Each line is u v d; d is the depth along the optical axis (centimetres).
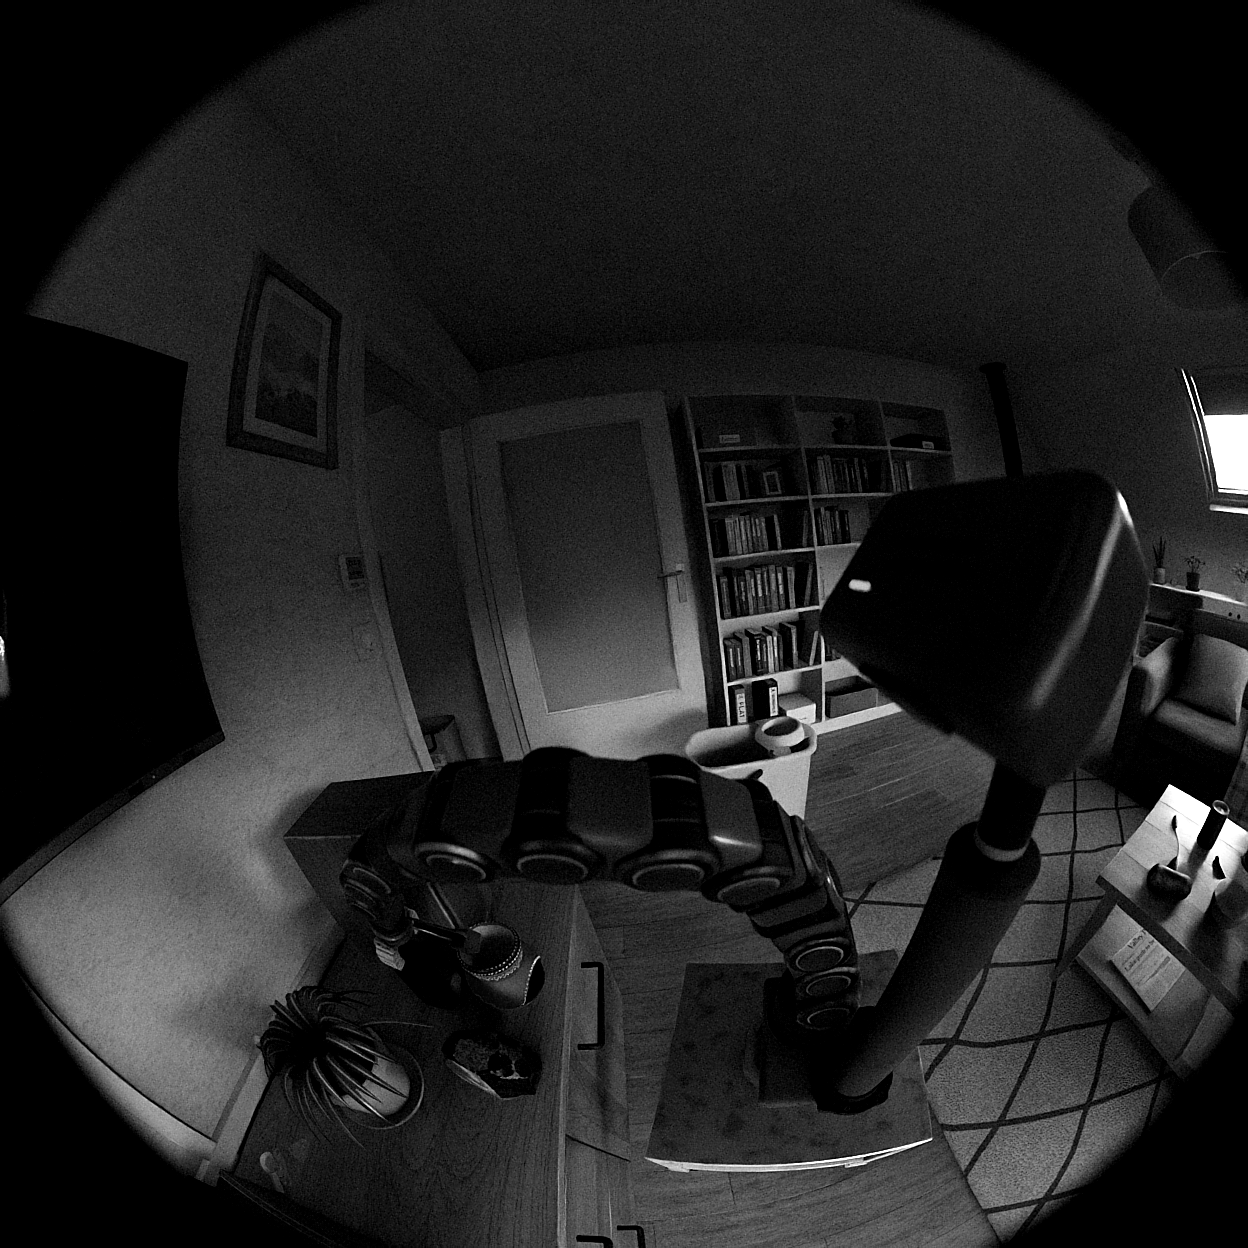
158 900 16.1
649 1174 31.5
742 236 99.7
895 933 84.5
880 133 33.2
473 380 181.4
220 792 33.9
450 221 71.0
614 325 168.1
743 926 105.9
